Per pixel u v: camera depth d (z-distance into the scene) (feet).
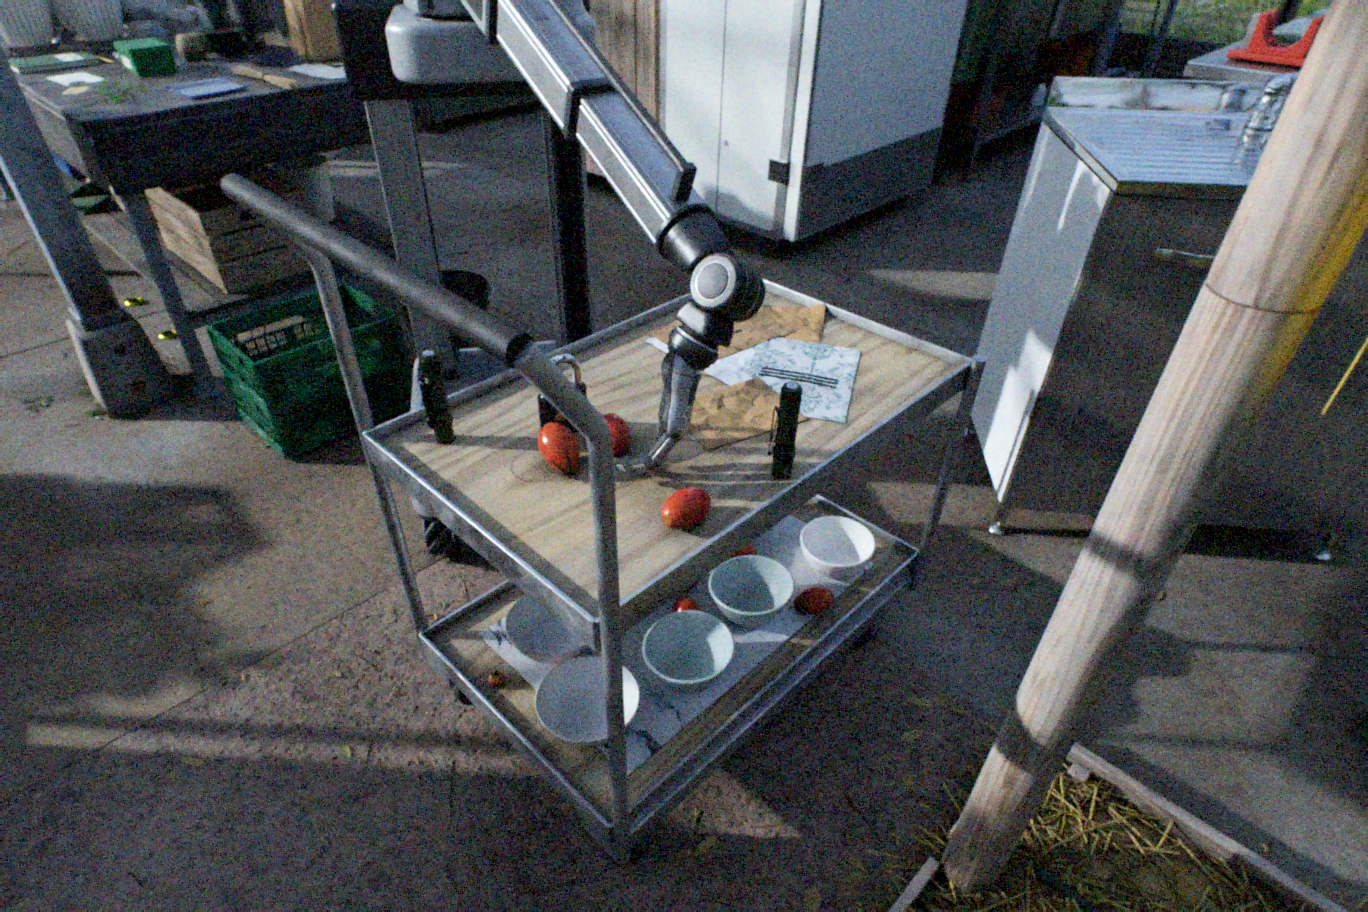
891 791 4.495
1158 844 4.080
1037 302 5.550
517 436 3.706
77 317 7.045
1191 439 2.213
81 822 4.309
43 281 9.843
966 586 5.788
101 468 6.839
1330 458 5.359
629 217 11.773
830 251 10.784
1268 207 1.876
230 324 6.978
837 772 4.587
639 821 3.765
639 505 3.314
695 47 9.887
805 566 4.993
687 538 3.153
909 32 9.867
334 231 2.372
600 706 4.122
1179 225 4.560
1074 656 2.809
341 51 4.809
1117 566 2.540
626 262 10.449
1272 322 1.974
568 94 3.427
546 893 4.034
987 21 10.772
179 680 5.073
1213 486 2.303
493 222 11.576
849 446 3.557
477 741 4.734
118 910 3.947
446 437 3.627
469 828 4.303
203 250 7.610
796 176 9.669
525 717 4.105
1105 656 2.759
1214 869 4.043
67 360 8.308
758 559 4.749
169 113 6.386
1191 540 6.195
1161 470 2.309
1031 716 3.073
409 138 5.275
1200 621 5.529
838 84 9.336
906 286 9.903
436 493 3.274
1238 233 1.962
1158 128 5.334
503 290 9.743
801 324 4.617
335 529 6.235
